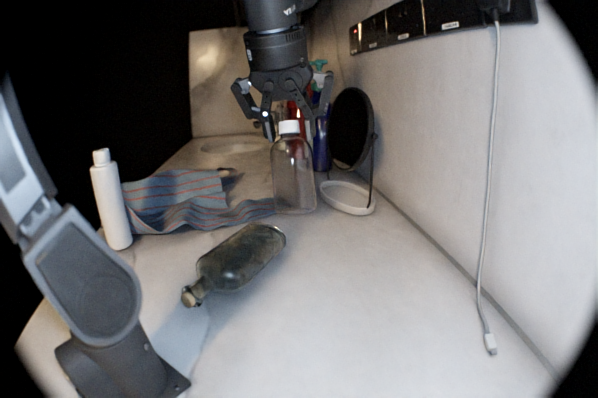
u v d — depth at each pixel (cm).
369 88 65.4
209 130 150.6
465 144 34.2
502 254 27.9
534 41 17.7
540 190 21.6
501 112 26.2
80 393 13.7
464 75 31.5
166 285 34.8
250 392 20.8
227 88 143.8
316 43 113.3
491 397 16.6
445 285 33.7
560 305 17.6
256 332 28.1
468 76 30.7
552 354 16.9
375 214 55.3
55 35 114.5
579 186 16.1
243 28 132.4
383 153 62.2
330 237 47.3
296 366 23.9
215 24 129.8
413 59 43.6
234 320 29.7
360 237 47.0
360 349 25.5
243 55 138.3
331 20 87.4
